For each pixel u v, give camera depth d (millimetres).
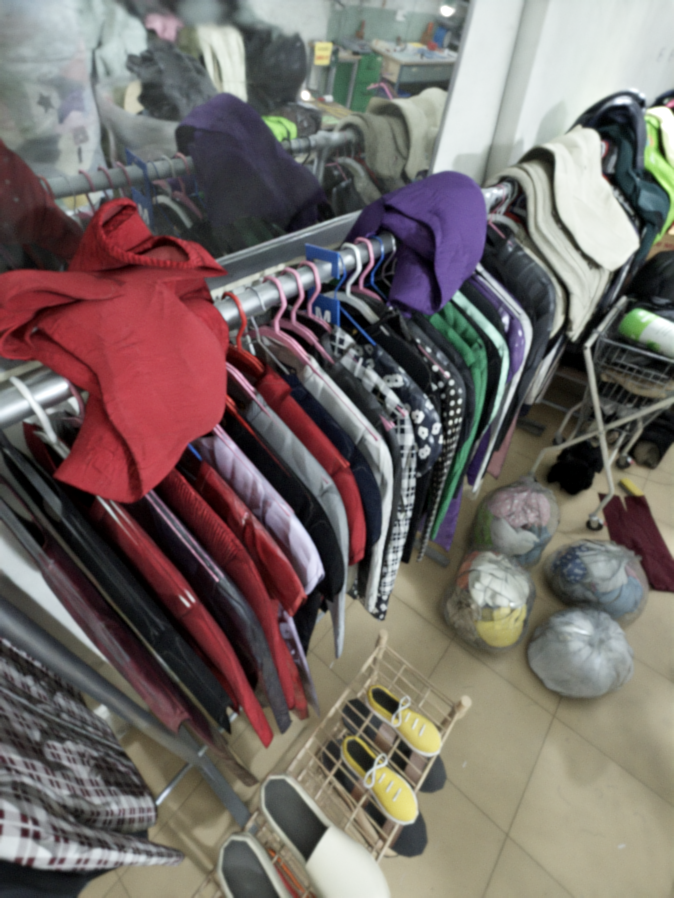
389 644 1594
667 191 1798
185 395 389
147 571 435
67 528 416
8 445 392
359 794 832
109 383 362
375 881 603
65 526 417
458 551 1894
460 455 930
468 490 1642
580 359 2259
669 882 1142
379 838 823
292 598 529
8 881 352
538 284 1036
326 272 629
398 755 913
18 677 614
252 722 646
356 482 614
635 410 1606
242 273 832
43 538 694
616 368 1570
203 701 450
